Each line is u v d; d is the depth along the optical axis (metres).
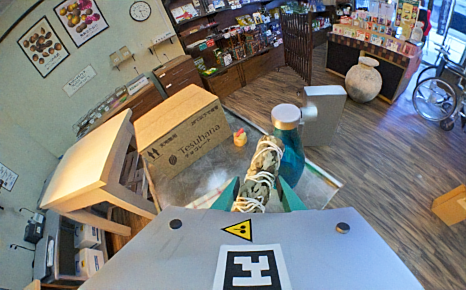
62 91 1.181
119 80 1.604
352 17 1.368
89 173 0.554
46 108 1.113
